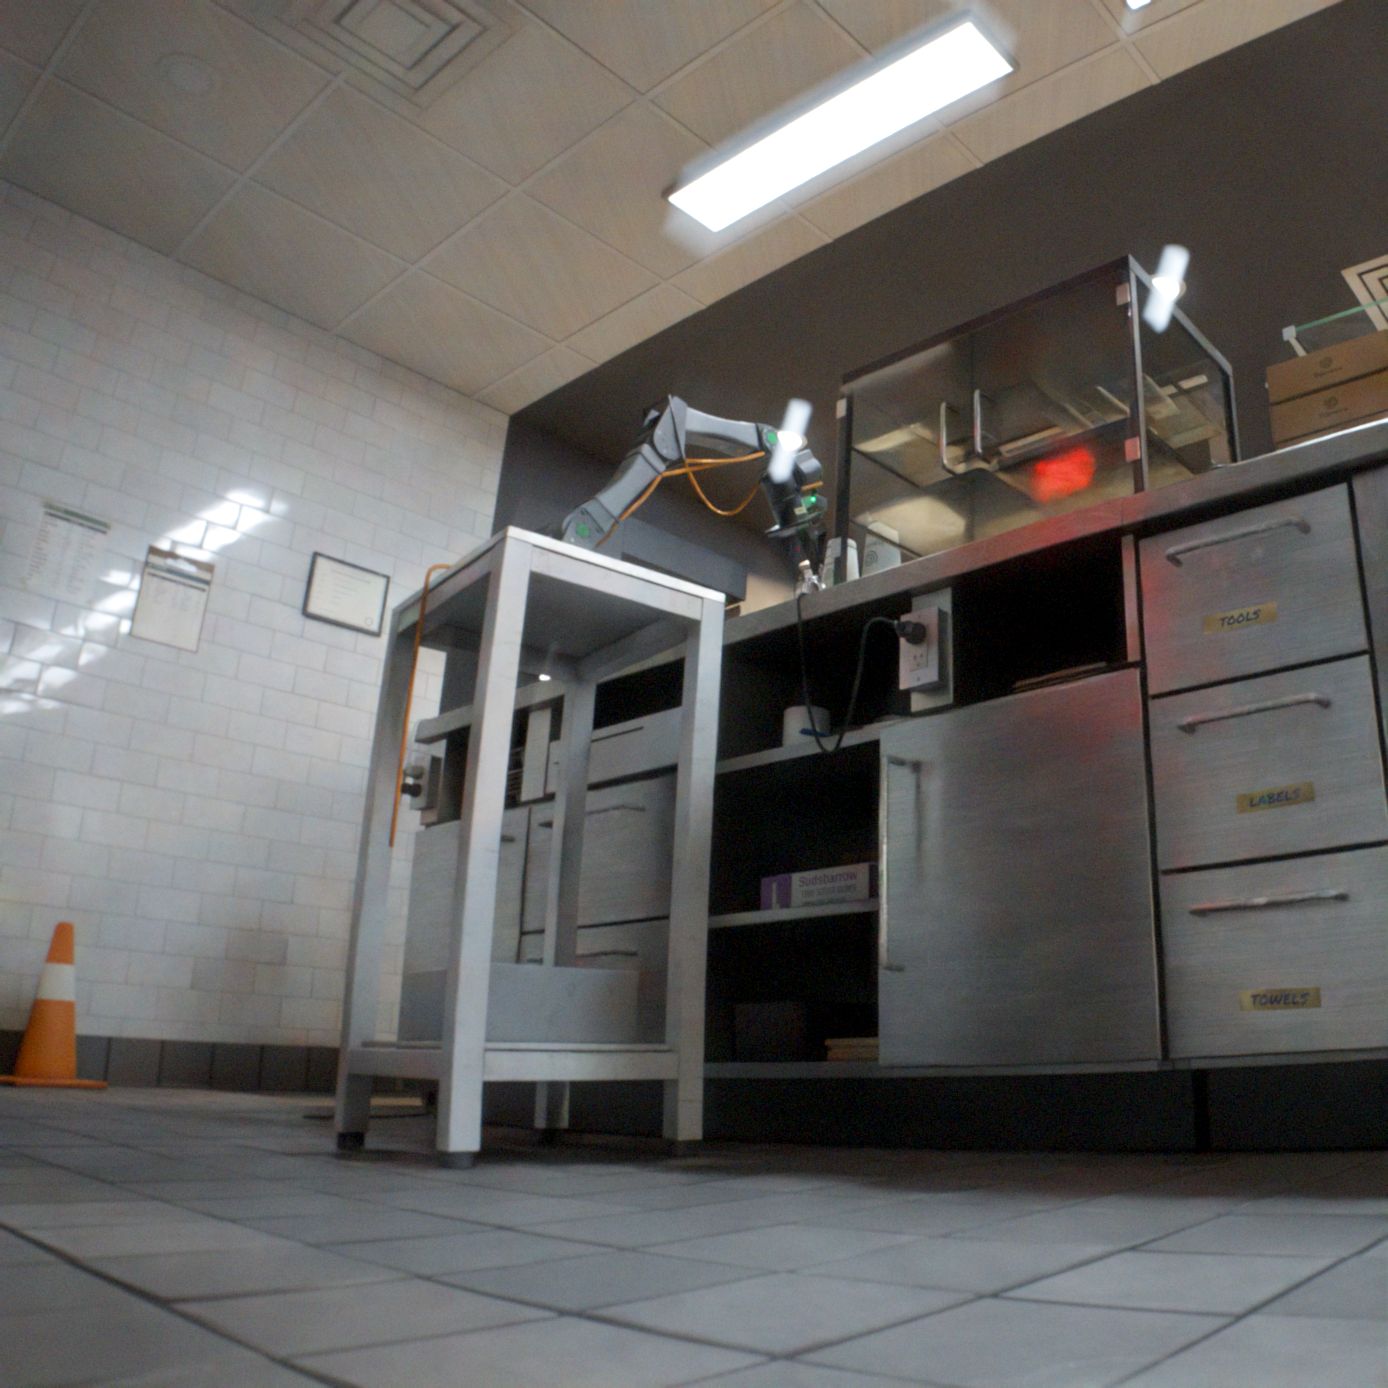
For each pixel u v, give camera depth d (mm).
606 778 2040
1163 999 1393
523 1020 1430
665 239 3762
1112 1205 953
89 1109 1923
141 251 3444
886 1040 1572
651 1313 562
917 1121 1624
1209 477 1495
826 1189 1124
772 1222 905
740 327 4272
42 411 3110
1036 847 1524
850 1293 618
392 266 3743
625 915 1921
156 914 3188
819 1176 1246
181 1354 415
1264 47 3125
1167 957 1387
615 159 3383
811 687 2136
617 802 2005
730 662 1970
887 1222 890
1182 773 1440
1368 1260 646
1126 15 3003
